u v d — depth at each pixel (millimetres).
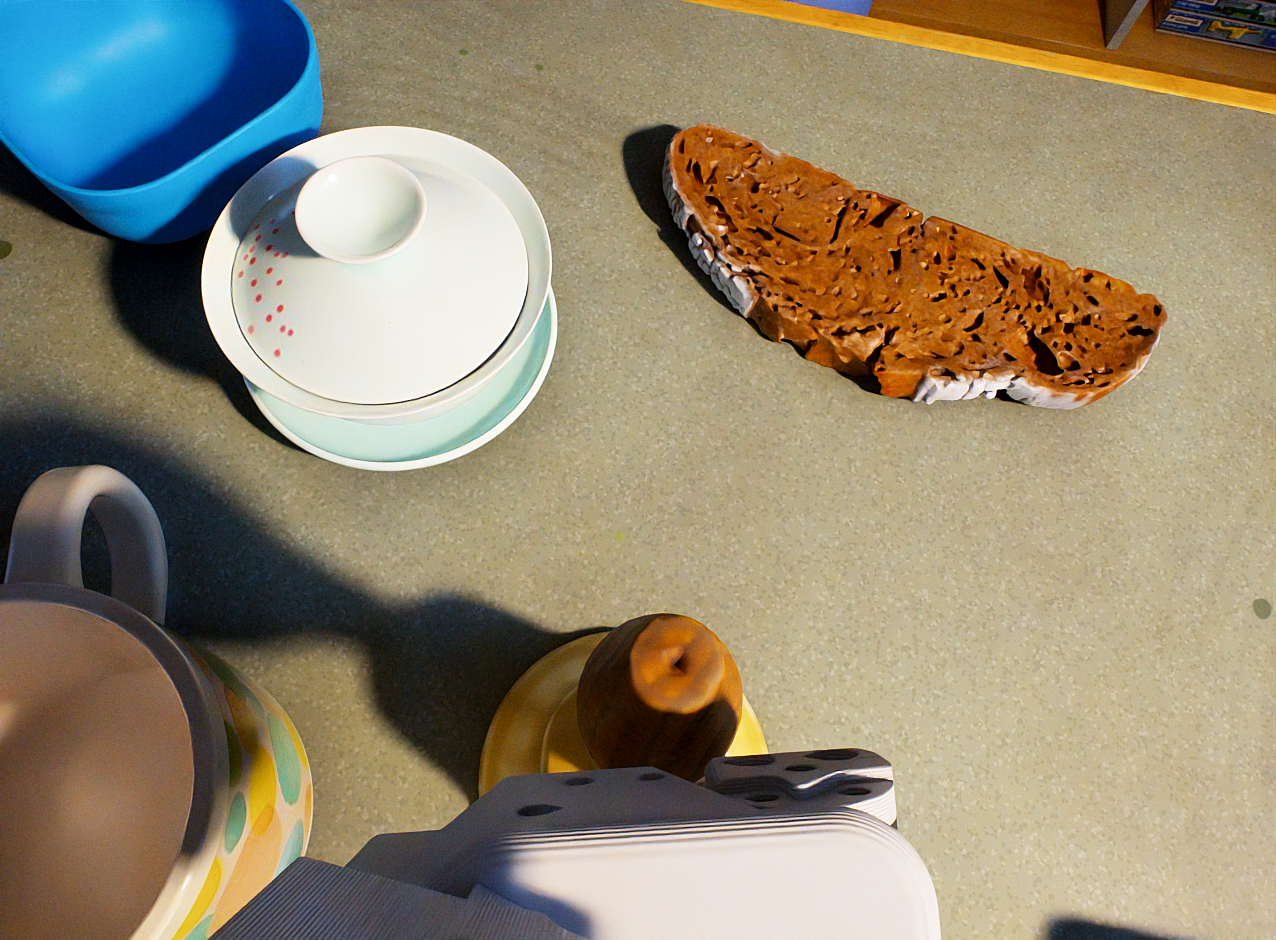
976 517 301
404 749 265
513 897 88
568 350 317
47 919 236
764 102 364
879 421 313
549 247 276
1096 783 271
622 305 325
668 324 323
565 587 285
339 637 276
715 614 284
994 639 286
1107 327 314
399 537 289
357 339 256
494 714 270
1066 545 299
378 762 263
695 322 324
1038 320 315
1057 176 357
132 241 325
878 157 356
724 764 110
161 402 302
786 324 312
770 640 282
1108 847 264
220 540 286
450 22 372
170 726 256
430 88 358
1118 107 372
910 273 319
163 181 281
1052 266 322
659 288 329
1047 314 316
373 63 362
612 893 88
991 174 356
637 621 134
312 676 271
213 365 308
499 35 371
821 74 371
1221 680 284
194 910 178
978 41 382
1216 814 269
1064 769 272
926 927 87
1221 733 278
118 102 340
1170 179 359
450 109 355
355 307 256
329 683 271
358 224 257
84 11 327
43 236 324
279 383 258
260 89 344
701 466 303
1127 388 322
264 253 268
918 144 360
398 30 369
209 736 180
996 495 304
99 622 201
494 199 286
